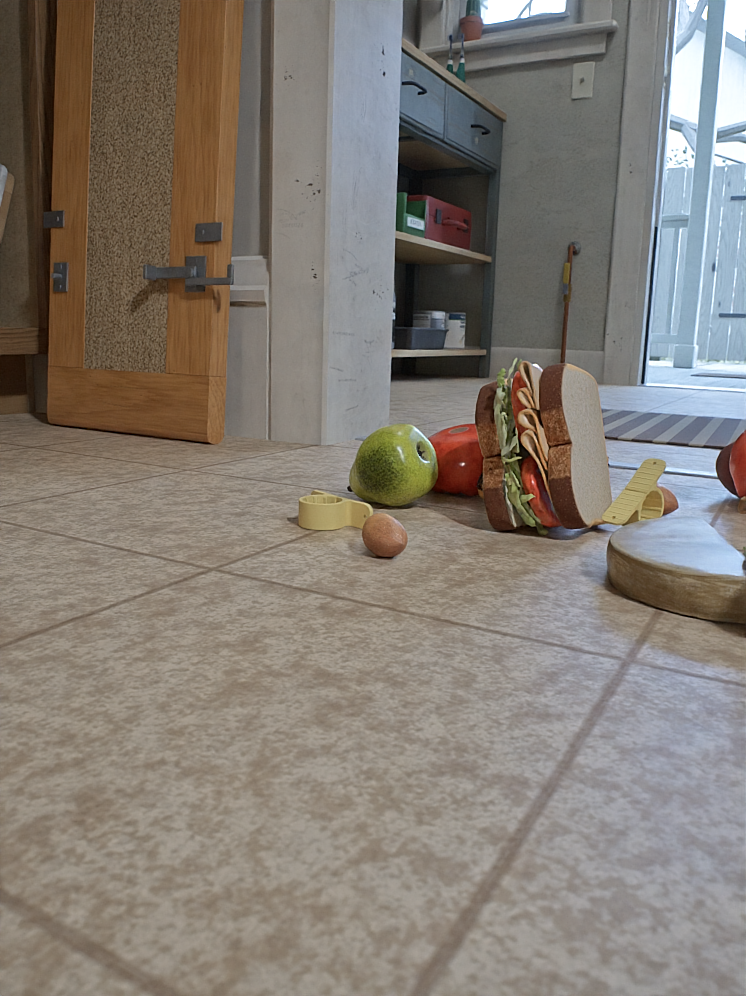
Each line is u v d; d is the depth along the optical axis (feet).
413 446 2.103
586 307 8.674
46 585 1.443
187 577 1.517
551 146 8.575
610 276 8.439
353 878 0.690
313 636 1.243
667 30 7.819
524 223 8.863
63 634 1.216
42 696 1.010
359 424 3.563
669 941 0.622
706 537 1.557
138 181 3.297
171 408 3.308
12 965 0.577
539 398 1.844
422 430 3.959
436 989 0.571
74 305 3.547
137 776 0.837
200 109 3.099
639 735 0.957
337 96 3.087
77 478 2.461
